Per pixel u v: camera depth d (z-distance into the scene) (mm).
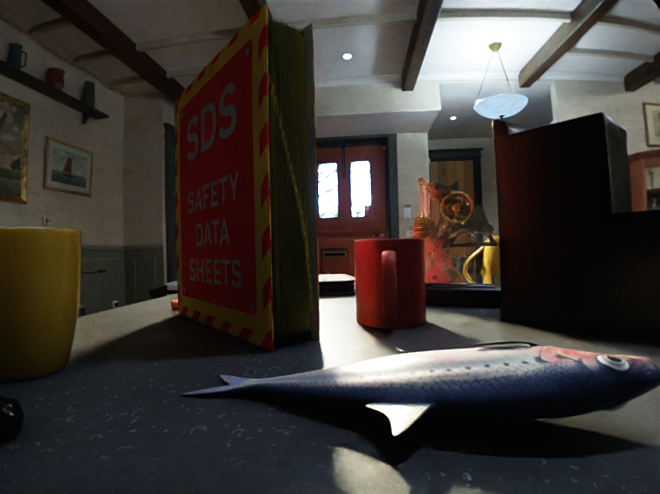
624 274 296
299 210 330
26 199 2676
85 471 130
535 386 142
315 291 338
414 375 169
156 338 359
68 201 3182
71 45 2951
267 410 192
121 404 197
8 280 213
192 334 376
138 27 2815
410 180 4687
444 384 158
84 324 430
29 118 2674
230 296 364
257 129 313
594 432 147
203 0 2550
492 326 376
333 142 4902
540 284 362
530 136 362
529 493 112
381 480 128
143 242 3991
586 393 136
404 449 149
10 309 215
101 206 3650
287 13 2772
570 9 2561
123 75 3626
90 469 132
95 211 3557
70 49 3013
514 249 384
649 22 2475
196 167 434
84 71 3329
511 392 144
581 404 136
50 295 233
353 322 420
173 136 4163
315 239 336
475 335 341
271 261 303
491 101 3077
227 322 371
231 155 356
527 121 5033
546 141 349
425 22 2631
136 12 2613
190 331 391
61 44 2910
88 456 141
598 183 311
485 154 5893
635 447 128
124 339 355
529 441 147
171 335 373
